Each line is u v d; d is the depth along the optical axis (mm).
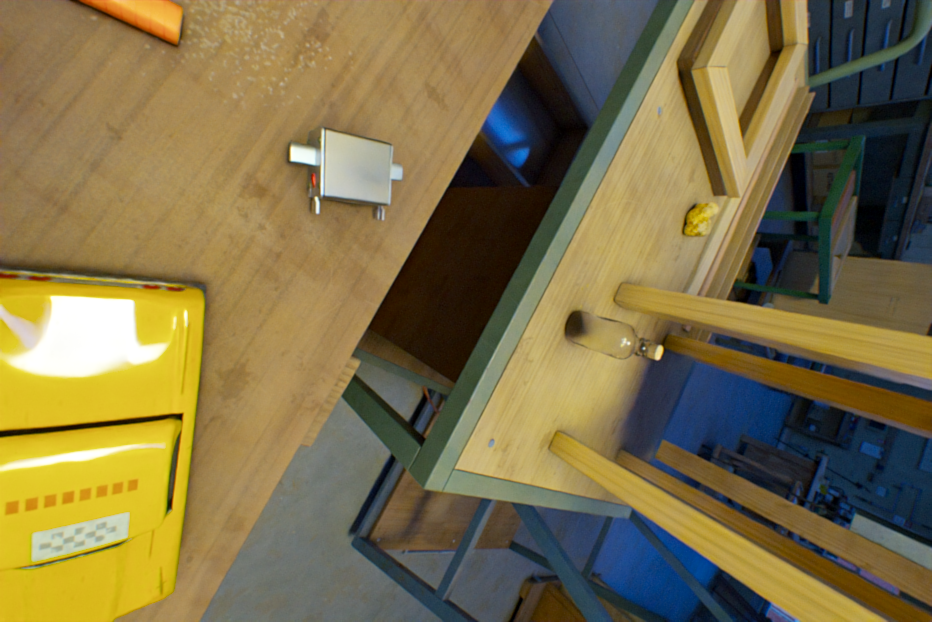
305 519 1146
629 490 387
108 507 181
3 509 158
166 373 198
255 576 1086
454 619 873
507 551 1940
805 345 337
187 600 279
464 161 954
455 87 322
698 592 1269
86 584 200
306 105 253
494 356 363
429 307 754
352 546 1178
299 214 266
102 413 185
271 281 265
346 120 272
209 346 250
